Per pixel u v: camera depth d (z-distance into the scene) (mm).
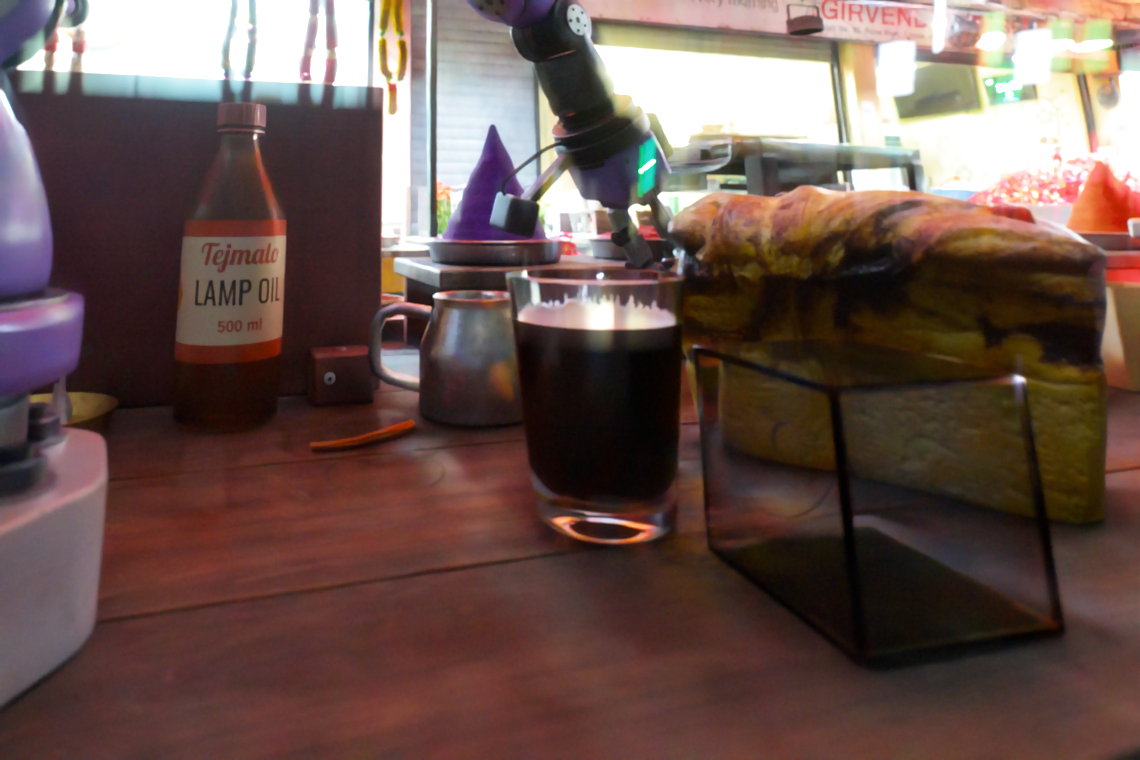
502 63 5014
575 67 484
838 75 5808
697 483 353
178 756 175
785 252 380
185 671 208
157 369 501
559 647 219
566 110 492
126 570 268
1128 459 387
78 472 235
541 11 470
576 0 487
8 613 194
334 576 263
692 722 187
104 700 196
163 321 508
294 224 547
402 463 382
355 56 5447
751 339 393
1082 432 304
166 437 427
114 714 190
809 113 8484
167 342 506
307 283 541
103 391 489
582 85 481
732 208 414
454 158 4768
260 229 463
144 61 5496
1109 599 246
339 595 249
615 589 253
